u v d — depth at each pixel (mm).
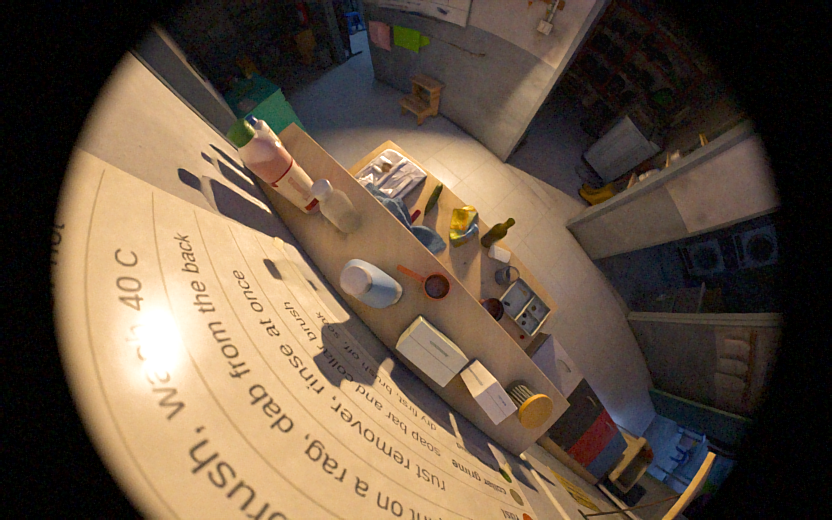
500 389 262
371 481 91
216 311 97
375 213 412
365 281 197
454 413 352
